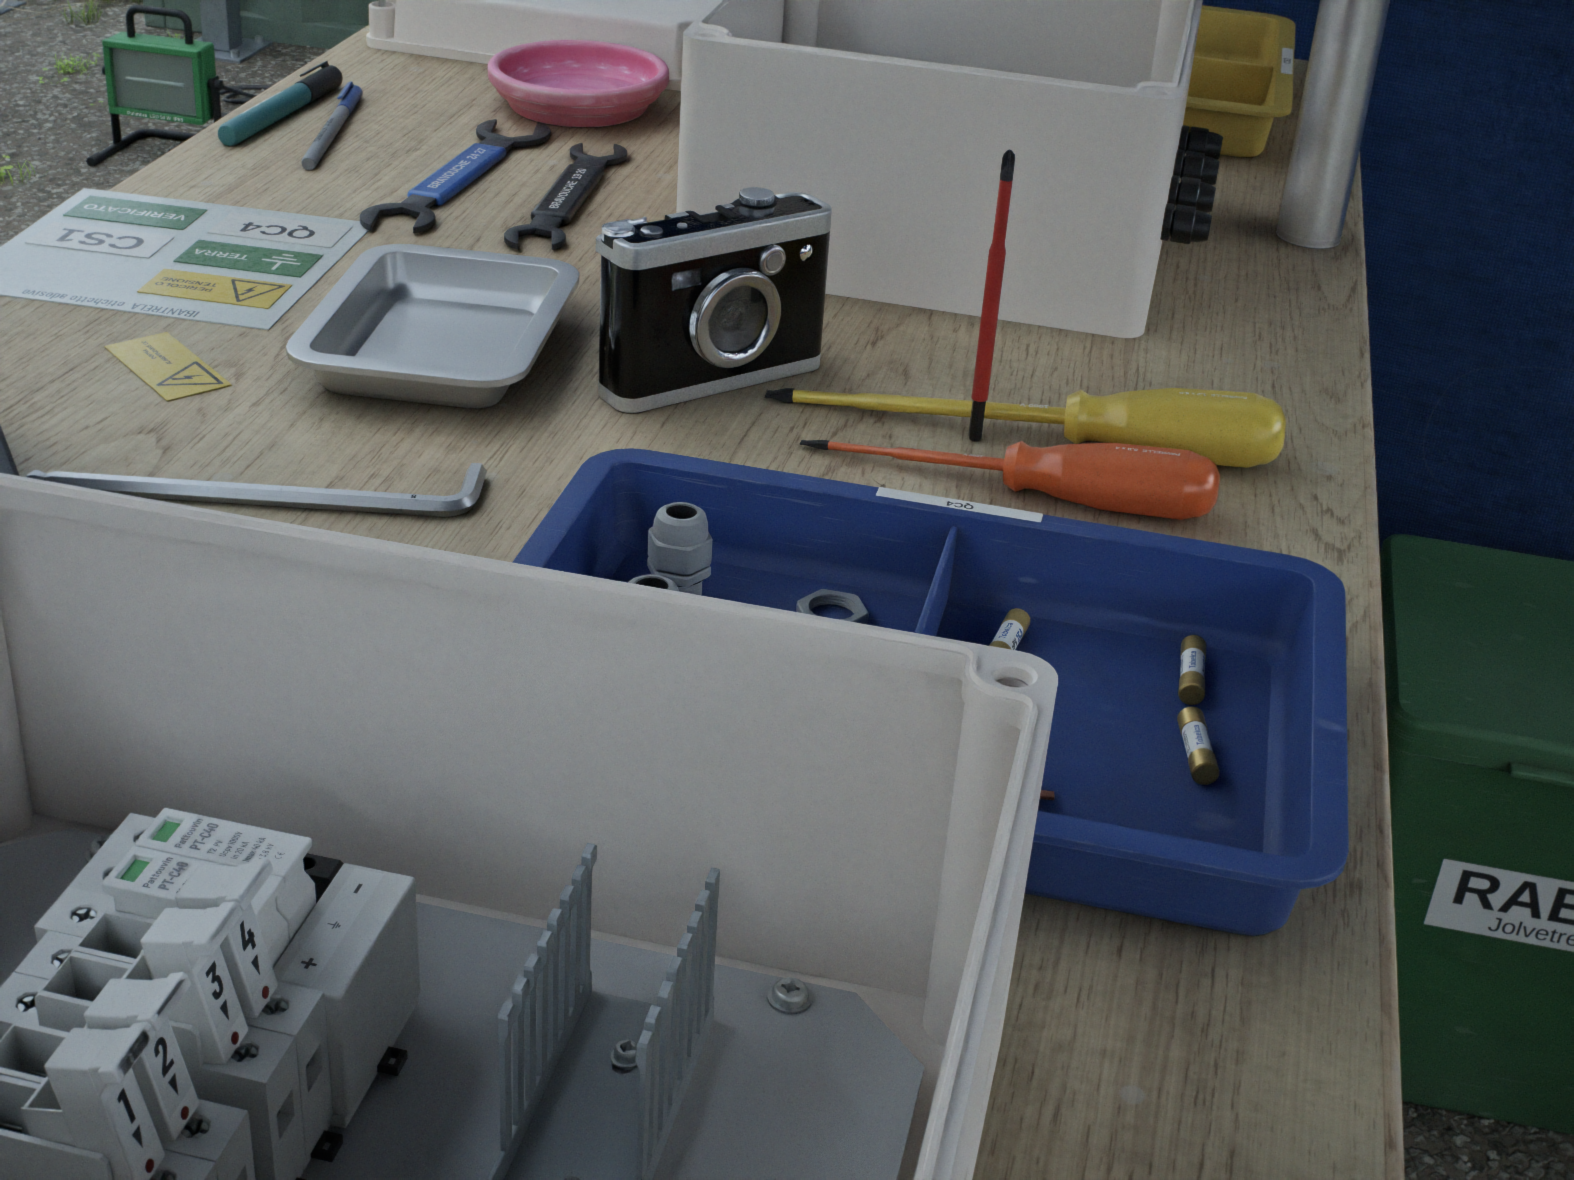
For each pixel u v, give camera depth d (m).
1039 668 0.573
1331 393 1.074
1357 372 1.100
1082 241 1.099
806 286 1.028
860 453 0.980
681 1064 0.576
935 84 1.076
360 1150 0.562
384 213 1.208
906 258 1.127
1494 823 1.570
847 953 0.644
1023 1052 0.633
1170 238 1.142
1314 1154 0.602
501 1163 0.549
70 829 0.674
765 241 0.999
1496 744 1.531
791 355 1.043
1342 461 1.005
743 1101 0.587
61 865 0.658
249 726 0.656
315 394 1.000
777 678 0.599
